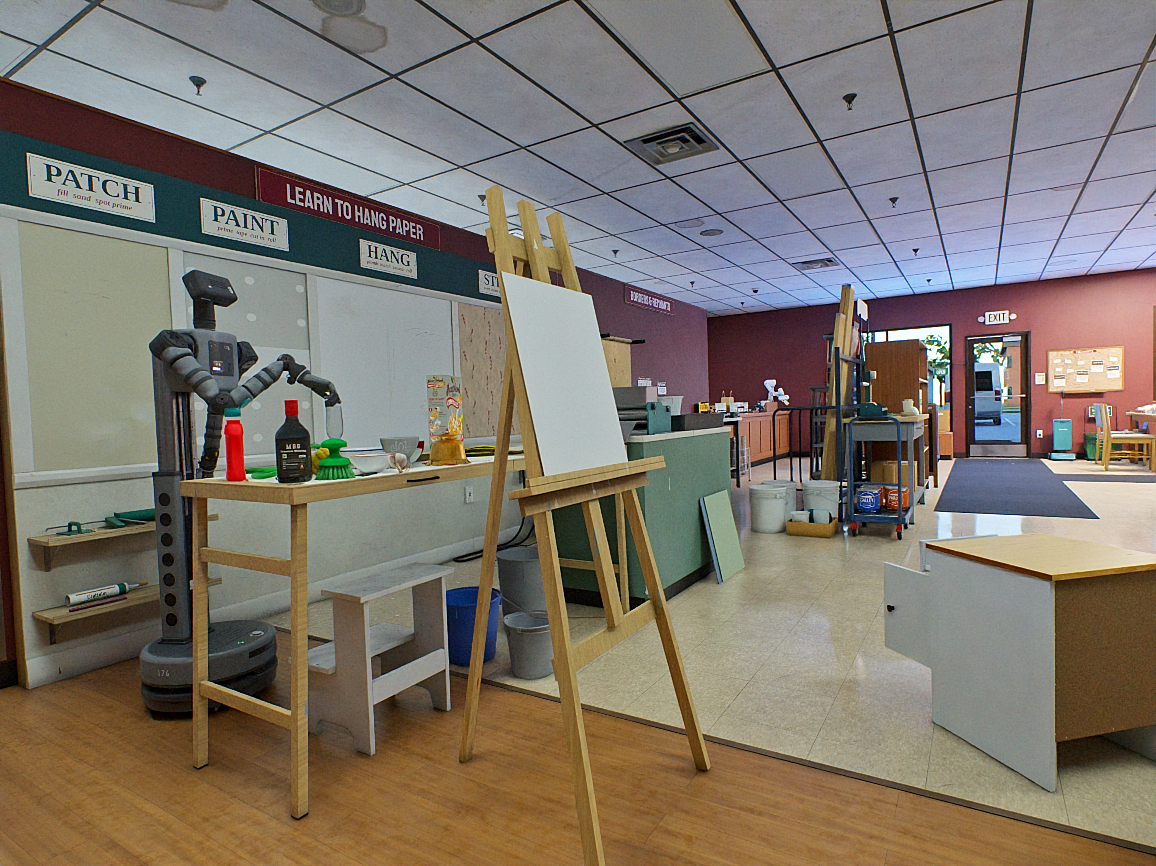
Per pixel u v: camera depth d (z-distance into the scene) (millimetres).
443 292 4496
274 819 1652
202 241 3127
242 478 1841
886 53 3574
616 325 6890
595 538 1598
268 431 3410
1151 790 1652
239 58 3414
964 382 11259
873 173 5432
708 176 5377
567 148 4714
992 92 4070
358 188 5396
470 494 4718
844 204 6252
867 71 3760
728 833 1539
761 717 2109
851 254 8351
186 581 2382
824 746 1917
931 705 2153
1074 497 6455
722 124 4400
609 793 1716
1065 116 4450
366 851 1517
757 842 1504
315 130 4287
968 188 5900
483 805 1682
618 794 1710
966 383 11246
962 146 4918
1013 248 8313
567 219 6438
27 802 1763
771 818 1590
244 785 1811
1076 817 1556
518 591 2945
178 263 3022
